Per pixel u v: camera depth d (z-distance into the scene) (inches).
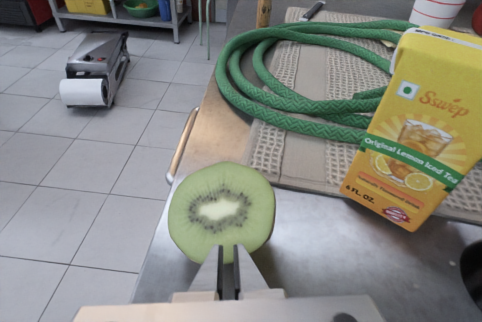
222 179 6.02
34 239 43.13
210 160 8.68
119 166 54.77
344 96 11.50
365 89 11.99
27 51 86.08
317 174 8.31
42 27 99.30
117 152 57.46
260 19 16.01
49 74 77.36
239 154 8.94
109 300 37.58
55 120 63.58
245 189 5.80
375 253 6.75
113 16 93.38
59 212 46.75
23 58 82.86
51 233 43.99
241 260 4.60
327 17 18.26
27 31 96.23
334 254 6.67
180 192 6.18
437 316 5.81
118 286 38.91
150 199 49.62
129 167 54.72
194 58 88.89
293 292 6.00
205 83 78.52
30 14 89.57
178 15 97.36
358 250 6.78
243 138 9.50
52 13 92.86
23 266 40.14
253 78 12.41
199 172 6.24
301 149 9.06
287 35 14.52
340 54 14.35
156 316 2.76
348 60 13.90
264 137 9.39
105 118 65.09
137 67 82.86
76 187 50.61
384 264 6.56
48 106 67.13
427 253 6.82
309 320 2.73
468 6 22.25
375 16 19.33
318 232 7.08
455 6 15.97
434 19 16.57
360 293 6.06
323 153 8.98
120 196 49.73
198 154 8.84
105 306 2.87
